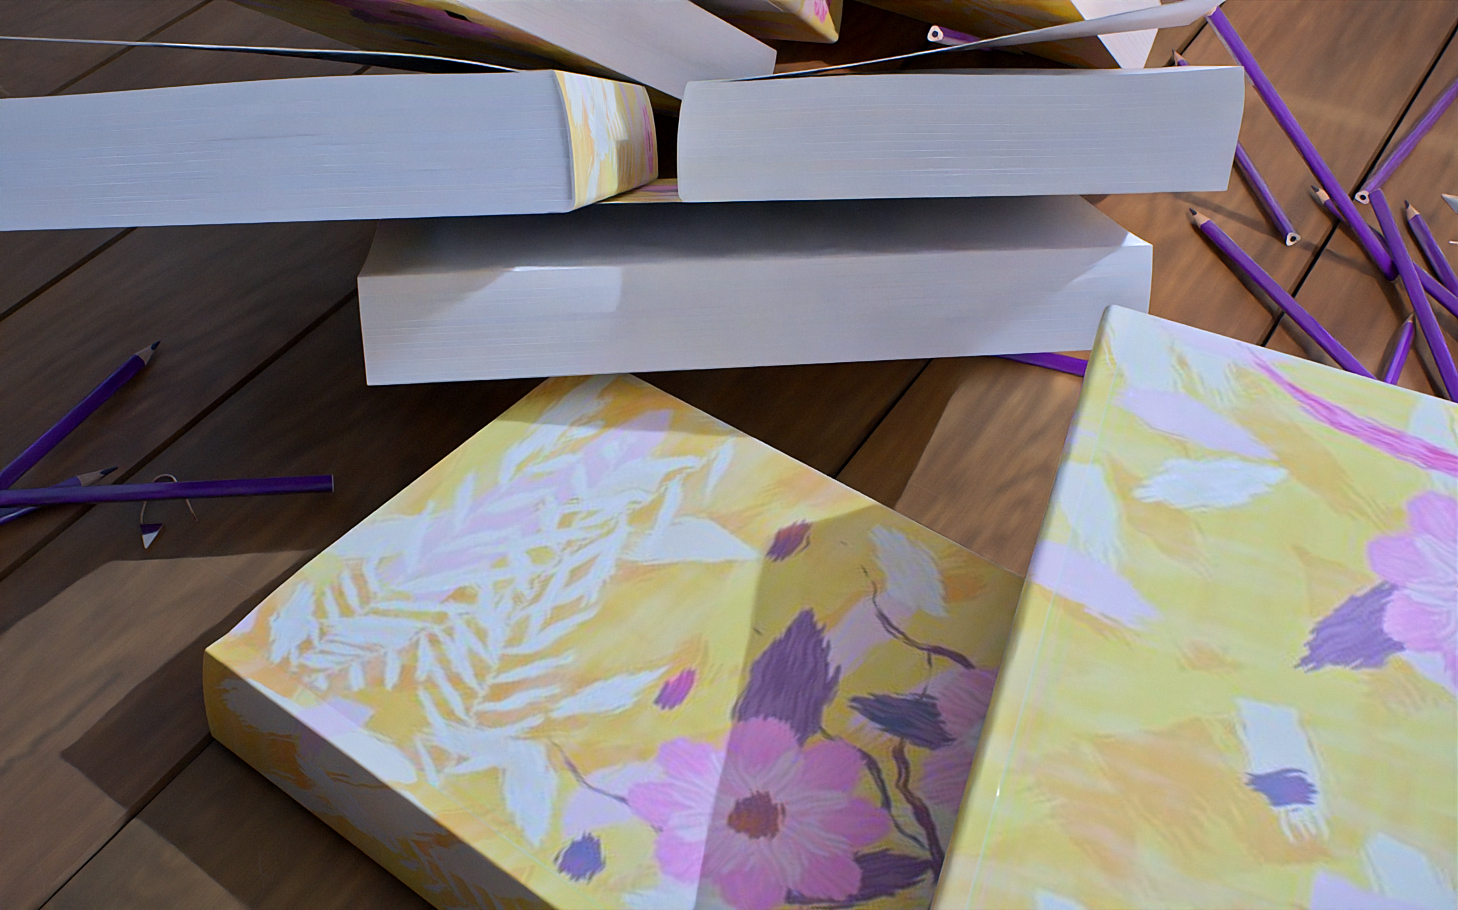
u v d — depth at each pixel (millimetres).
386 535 471
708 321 490
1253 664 384
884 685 430
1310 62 723
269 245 625
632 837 407
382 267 492
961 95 460
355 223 635
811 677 433
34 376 572
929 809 408
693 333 491
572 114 404
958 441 554
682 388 571
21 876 436
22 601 501
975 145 461
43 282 608
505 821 412
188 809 451
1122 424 416
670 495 476
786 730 424
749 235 521
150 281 609
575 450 490
